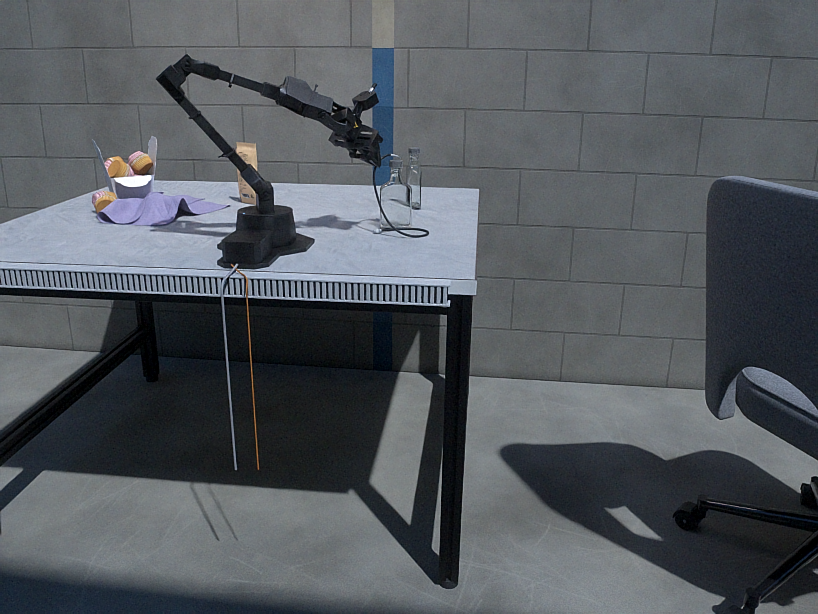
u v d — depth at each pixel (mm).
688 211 2529
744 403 1625
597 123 2472
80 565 1737
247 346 2911
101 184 2764
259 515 1952
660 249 2584
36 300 2964
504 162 2553
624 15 2350
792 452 2294
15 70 2658
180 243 1678
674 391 2722
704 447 2324
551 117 2484
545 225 2608
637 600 1653
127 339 2556
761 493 2072
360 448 2299
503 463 2224
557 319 2716
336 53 2502
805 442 1471
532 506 2009
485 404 2604
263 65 2545
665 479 2143
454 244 1698
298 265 1511
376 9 2439
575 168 2530
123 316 2937
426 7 2418
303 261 1541
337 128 1615
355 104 1660
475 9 2401
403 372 2860
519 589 1688
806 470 2190
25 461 2182
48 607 1597
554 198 2573
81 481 2087
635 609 1625
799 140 2406
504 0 2381
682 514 1899
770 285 1352
